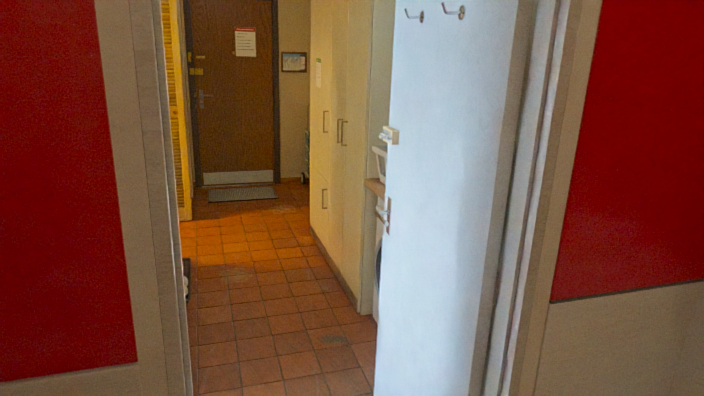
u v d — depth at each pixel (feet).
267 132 18.486
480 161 3.930
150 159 2.604
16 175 2.411
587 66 3.264
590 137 3.420
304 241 13.694
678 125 3.636
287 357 8.626
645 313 4.176
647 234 3.889
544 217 3.548
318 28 11.707
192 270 11.745
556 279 3.737
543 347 3.922
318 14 11.623
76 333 2.741
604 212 3.677
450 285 4.572
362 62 8.770
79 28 2.304
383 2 8.245
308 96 18.532
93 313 2.736
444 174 4.574
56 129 2.403
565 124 3.354
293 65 17.986
